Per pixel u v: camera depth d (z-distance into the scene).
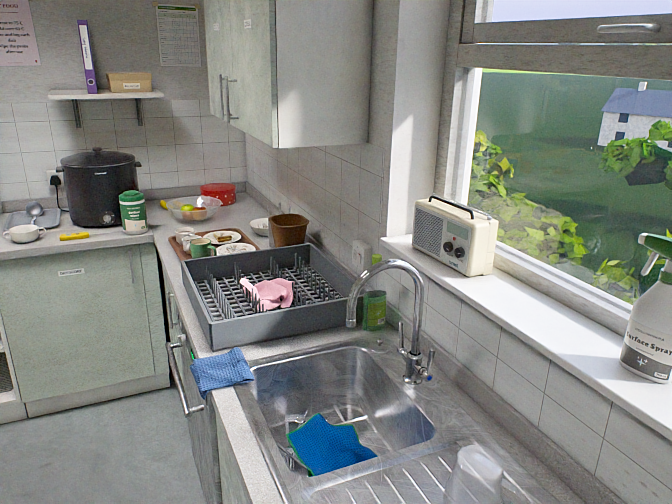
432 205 1.482
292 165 2.412
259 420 1.257
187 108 2.924
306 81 1.561
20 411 2.590
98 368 2.609
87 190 2.451
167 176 3.004
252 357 1.513
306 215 2.330
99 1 2.594
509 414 1.224
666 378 0.956
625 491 0.974
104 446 2.442
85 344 2.542
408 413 1.360
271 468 1.114
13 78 2.560
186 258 2.188
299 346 1.572
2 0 2.442
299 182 2.356
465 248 1.364
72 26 2.585
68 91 2.571
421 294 1.320
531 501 1.049
